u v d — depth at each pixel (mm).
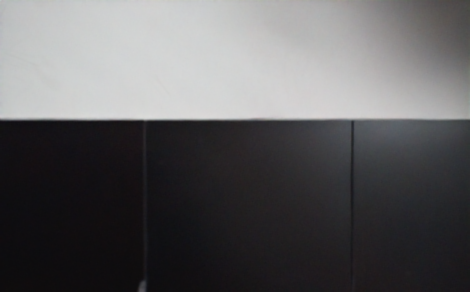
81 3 258
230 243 96
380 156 98
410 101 262
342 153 98
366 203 98
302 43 253
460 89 254
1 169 91
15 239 92
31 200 92
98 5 257
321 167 97
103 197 93
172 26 258
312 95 268
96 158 93
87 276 93
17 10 265
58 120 92
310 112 274
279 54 258
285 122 96
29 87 291
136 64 273
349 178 98
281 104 274
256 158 96
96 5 257
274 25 250
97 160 93
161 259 95
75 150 93
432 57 247
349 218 98
